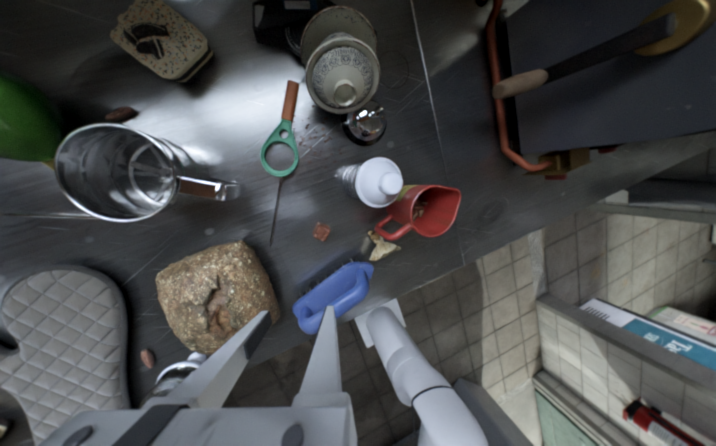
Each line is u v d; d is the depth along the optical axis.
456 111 0.390
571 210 0.510
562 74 0.275
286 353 1.345
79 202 0.206
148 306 0.317
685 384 1.141
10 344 0.283
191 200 0.283
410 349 0.435
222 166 0.310
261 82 0.305
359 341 1.468
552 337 1.823
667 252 2.254
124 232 0.294
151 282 0.313
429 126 0.382
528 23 0.326
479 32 0.375
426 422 0.309
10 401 0.294
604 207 1.193
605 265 2.021
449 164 0.405
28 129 0.208
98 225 0.285
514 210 0.465
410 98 0.364
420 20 0.346
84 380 0.288
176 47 0.241
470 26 0.369
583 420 1.656
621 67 0.257
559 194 0.491
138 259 0.304
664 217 1.002
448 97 0.381
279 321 0.372
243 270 0.285
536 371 2.028
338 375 0.095
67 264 0.284
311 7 0.281
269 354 0.378
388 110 0.358
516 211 0.467
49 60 0.248
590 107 0.295
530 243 1.722
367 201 0.273
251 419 0.060
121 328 0.297
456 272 1.581
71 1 0.244
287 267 0.360
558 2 0.288
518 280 1.759
